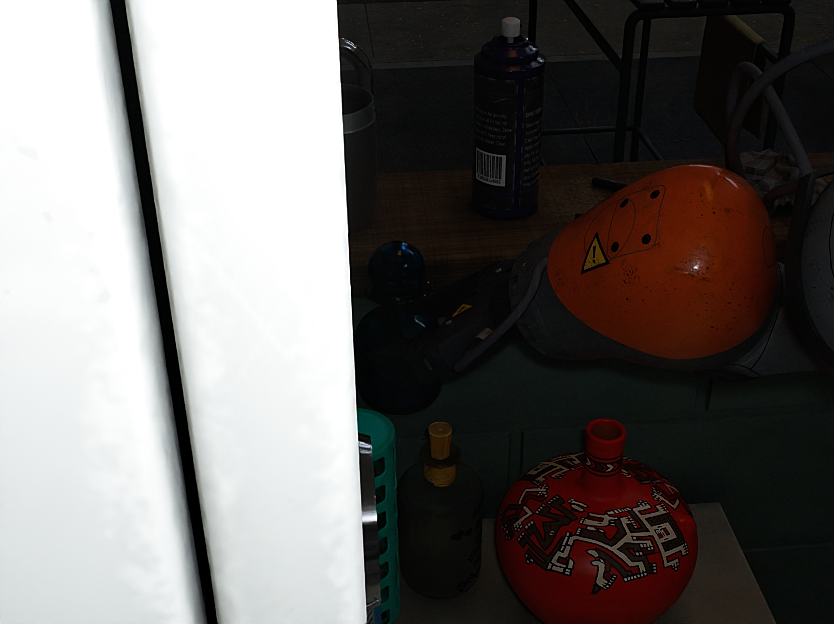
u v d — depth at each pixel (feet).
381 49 17.217
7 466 0.332
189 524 0.387
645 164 3.928
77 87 0.274
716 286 2.320
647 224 2.394
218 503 0.356
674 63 16.510
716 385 3.927
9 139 0.279
